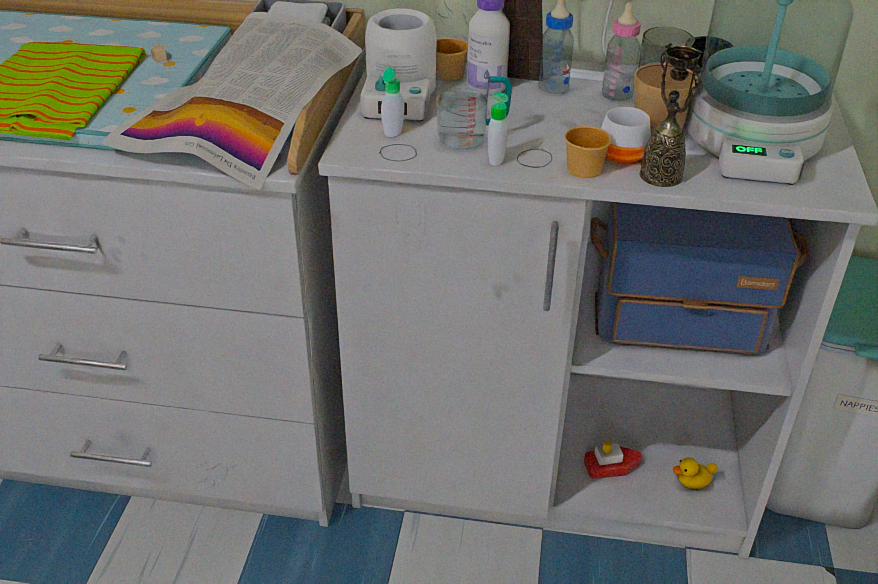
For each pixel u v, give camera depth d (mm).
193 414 1864
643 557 1994
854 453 1921
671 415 2198
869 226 1978
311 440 1857
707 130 1539
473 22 1657
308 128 1526
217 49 1807
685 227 1685
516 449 1871
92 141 1545
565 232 1547
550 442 1845
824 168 1531
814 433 1918
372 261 1644
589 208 1536
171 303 1699
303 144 1507
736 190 1476
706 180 1498
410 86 1644
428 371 1781
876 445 1893
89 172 1531
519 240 1571
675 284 1694
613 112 1546
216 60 1600
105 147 1548
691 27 1784
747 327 1731
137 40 1813
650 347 1799
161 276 1659
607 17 1747
